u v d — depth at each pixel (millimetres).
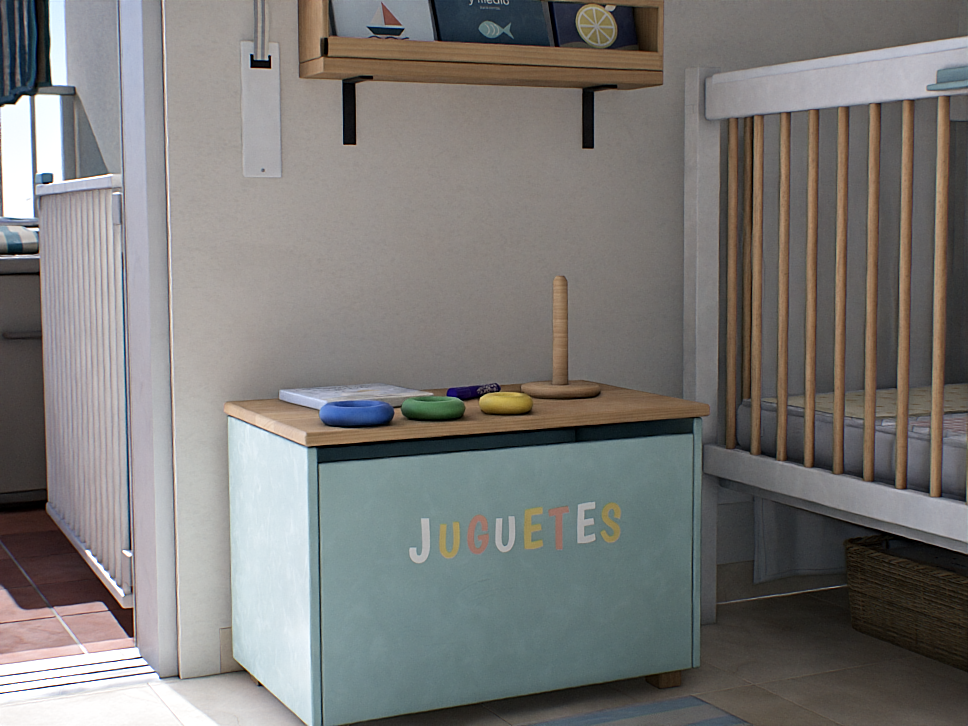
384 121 2339
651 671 2170
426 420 2001
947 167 1987
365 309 2350
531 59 2319
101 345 2624
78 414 2865
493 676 2057
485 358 2448
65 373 2976
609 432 2386
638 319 2570
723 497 2554
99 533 2712
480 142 2414
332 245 2318
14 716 2103
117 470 2528
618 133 2523
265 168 2253
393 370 2379
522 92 2439
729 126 2407
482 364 2447
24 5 3529
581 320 2521
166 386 2237
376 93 2329
